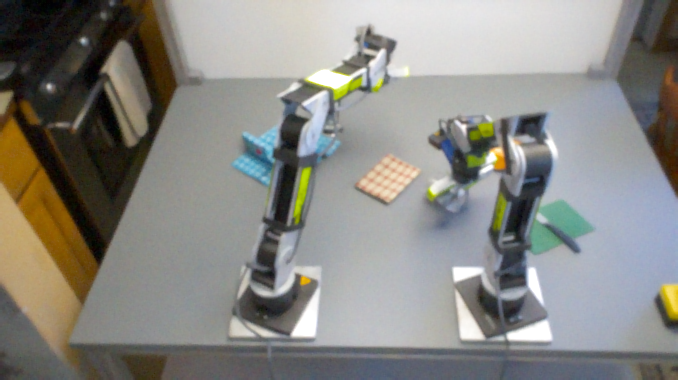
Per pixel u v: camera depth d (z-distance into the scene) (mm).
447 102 1749
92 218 1945
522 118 918
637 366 1913
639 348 1148
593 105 1705
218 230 1421
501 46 1769
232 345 1196
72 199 1886
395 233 1388
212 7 1718
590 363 1679
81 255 1968
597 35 1731
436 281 1283
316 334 1202
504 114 1695
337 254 1351
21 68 1698
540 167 925
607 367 1668
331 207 1459
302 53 1816
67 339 1385
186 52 1832
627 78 3056
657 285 1251
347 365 1708
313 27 1750
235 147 1644
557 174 1506
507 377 1659
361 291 1273
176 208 1482
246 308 1220
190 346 1206
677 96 1616
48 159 1756
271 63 1847
